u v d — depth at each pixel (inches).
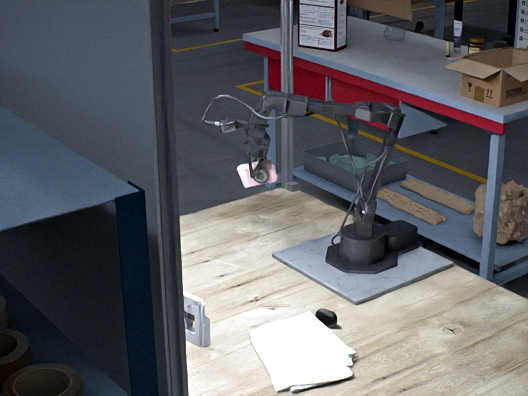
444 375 87.17
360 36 177.26
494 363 88.82
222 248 112.56
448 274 105.73
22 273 70.64
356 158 194.37
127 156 51.87
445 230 163.93
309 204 124.32
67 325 65.57
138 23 47.45
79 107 55.41
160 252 51.61
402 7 170.25
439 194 176.52
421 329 94.89
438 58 162.19
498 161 139.84
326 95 166.03
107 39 50.56
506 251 156.02
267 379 87.09
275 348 89.62
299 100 99.53
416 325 95.63
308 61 166.15
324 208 123.08
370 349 91.61
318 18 165.84
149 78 47.89
